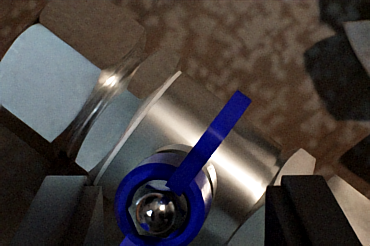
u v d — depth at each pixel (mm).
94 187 110
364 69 175
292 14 184
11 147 200
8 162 200
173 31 189
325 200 101
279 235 98
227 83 189
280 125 189
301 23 184
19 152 200
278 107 188
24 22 194
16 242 87
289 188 105
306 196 102
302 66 186
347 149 187
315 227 92
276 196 106
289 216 99
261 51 187
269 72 187
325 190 105
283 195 107
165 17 189
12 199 202
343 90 185
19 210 202
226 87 189
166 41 190
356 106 185
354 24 173
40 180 200
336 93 186
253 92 189
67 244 90
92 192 108
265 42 186
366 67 175
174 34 189
